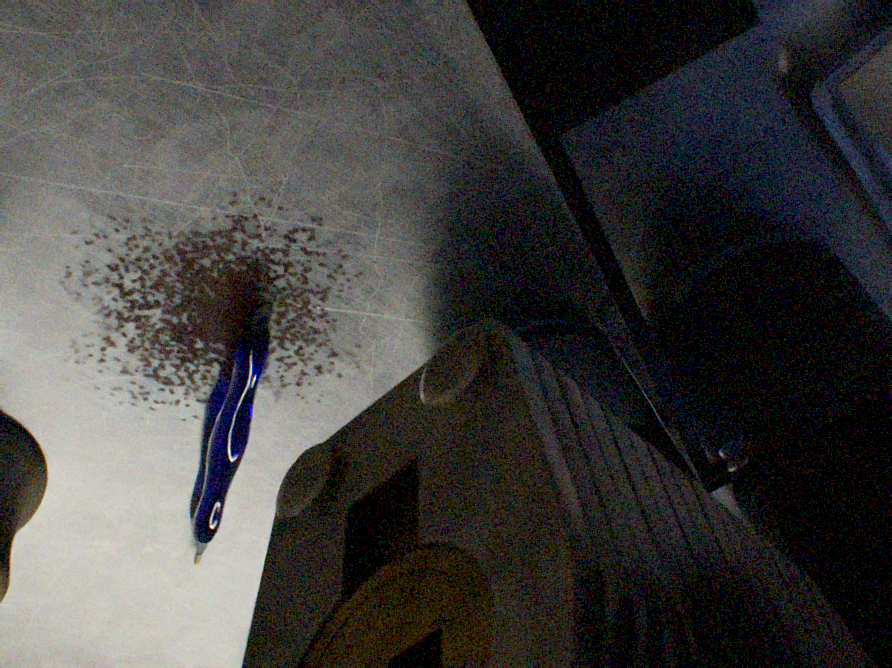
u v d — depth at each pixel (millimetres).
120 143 400
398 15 402
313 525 68
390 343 504
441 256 480
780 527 69
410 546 64
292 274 461
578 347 516
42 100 380
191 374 479
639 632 51
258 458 525
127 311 449
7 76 371
